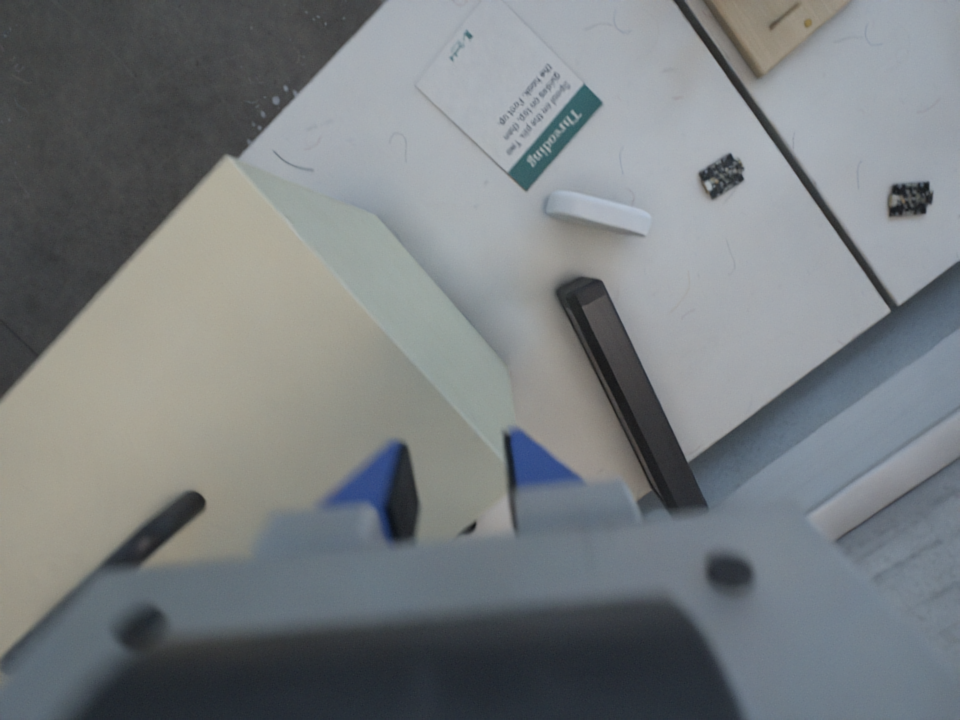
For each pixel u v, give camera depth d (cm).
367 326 27.4
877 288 59.6
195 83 123.4
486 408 34.7
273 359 28.0
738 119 54.7
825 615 6.0
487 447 28.8
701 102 54.5
